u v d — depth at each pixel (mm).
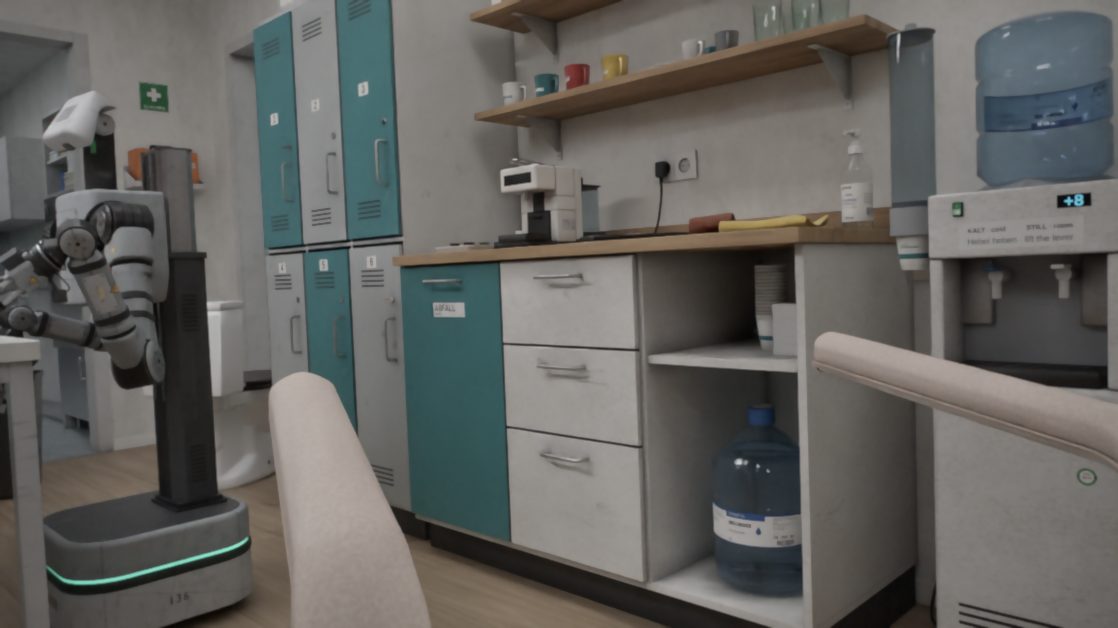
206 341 2126
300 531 434
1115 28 1630
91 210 1863
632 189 2512
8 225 7187
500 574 2258
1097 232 1350
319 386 712
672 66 2088
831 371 936
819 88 2071
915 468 1947
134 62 4278
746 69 2098
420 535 2590
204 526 1977
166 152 2056
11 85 7469
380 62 2512
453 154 2645
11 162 6534
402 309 2435
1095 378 1371
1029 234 1420
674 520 1908
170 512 2060
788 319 1712
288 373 3043
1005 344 1564
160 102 4370
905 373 831
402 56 2501
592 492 1936
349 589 398
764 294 1823
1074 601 1406
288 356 3035
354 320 2702
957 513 1532
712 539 2023
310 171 2845
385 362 2589
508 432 2134
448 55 2629
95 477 3622
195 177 4364
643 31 2447
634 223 2515
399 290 2512
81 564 1824
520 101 2606
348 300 2721
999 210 1452
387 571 410
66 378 4794
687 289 1942
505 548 2274
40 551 1298
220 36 4445
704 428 1996
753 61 2019
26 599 1285
